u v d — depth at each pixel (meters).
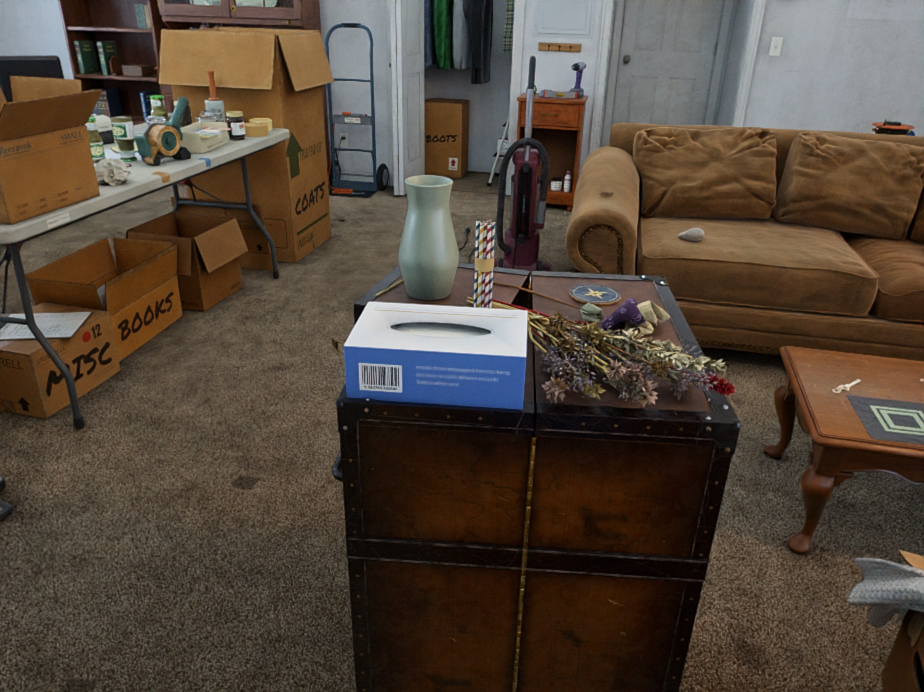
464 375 0.909
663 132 3.203
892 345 2.719
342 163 5.622
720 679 1.557
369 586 1.072
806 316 2.741
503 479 0.968
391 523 1.015
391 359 0.908
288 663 1.568
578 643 1.094
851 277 2.647
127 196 2.375
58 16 5.592
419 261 1.208
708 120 6.080
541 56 4.983
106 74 5.403
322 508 2.052
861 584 1.223
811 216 3.051
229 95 3.576
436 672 1.144
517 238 3.536
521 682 1.140
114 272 3.184
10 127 1.882
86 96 2.067
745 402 2.656
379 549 1.035
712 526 0.977
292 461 2.245
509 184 5.401
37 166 2.018
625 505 0.974
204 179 3.804
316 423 2.450
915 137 3.175
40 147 2.020
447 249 1.215
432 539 1.023
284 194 3.745
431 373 0.912
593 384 0.934
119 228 4.427
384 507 1.004
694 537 0.988
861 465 1.784
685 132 3.191
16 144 1.941
